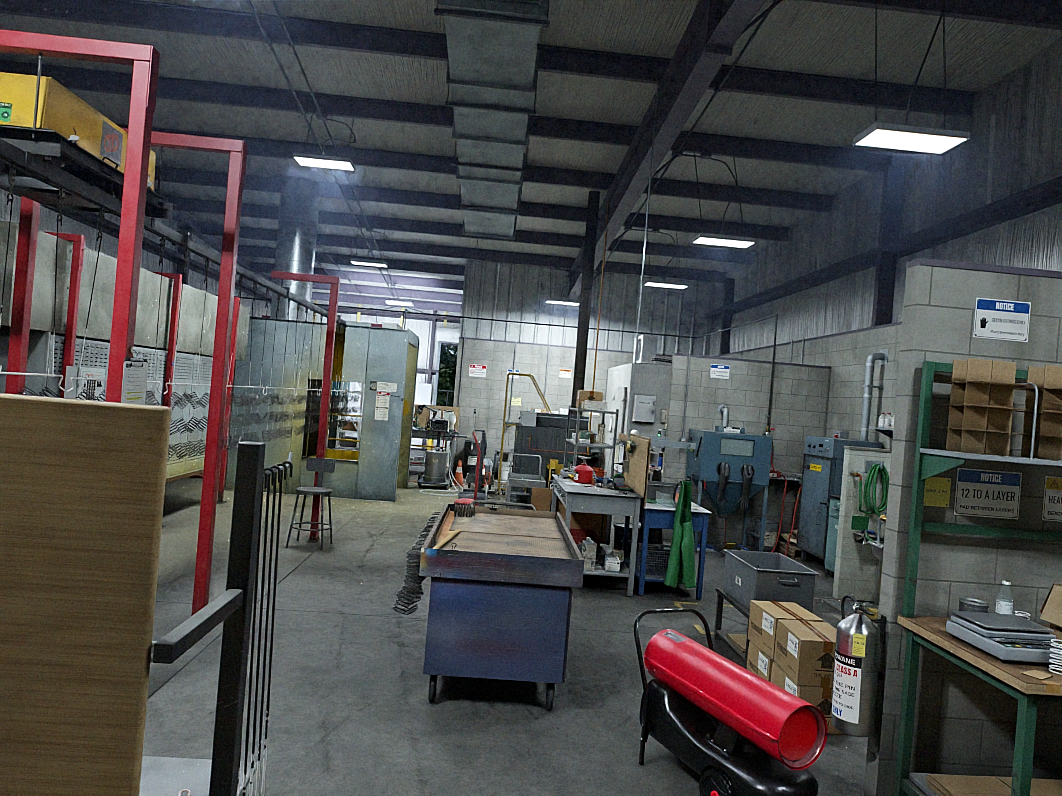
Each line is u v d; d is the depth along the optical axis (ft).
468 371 50.587
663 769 11.250
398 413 35.692
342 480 35.556
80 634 2.985
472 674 12.743
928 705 10.739
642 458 21.676
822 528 27.211
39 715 2.977
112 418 2.989
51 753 2.980
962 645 9.315
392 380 35.672
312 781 10.091
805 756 9.543
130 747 2.997
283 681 13.358
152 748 10.616
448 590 12.725
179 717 11.635
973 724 10.777
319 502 25.379
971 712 10.775
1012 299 10.789
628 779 10.858
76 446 2.982
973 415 9.849
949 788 9.773
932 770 10.746
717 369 31.538
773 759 9.955
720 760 9.946
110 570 2.991
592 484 23.310
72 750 2.985
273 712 12.082
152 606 3.014
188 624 3.264
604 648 16.652
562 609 12.802
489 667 12.755
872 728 10.609
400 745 11.319
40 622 2.976
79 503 2.983
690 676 10.900
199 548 15.420
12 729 2.972
